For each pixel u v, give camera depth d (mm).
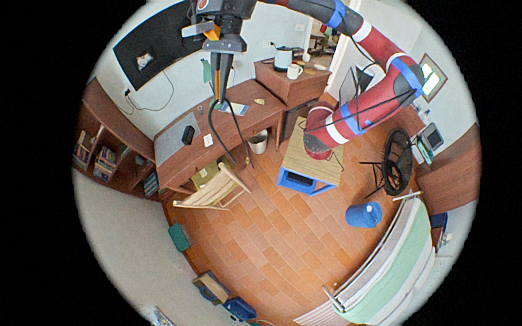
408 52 444
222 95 224
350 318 324
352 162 1548
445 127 642
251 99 884
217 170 963
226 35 121
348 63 1353
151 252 508
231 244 1099
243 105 844
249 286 896
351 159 1566
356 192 1382
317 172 765
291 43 878
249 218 1230
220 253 1042
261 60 886
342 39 1118
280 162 1499
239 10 80
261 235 1165
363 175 1478
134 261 252
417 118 1056
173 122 787
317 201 1332
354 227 1205
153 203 959
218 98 240
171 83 543
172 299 279
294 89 823
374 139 1751
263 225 1209
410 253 554
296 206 1305
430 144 1105
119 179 495
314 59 2879
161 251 639
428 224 631
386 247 771
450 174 553
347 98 375
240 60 799
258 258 1057
